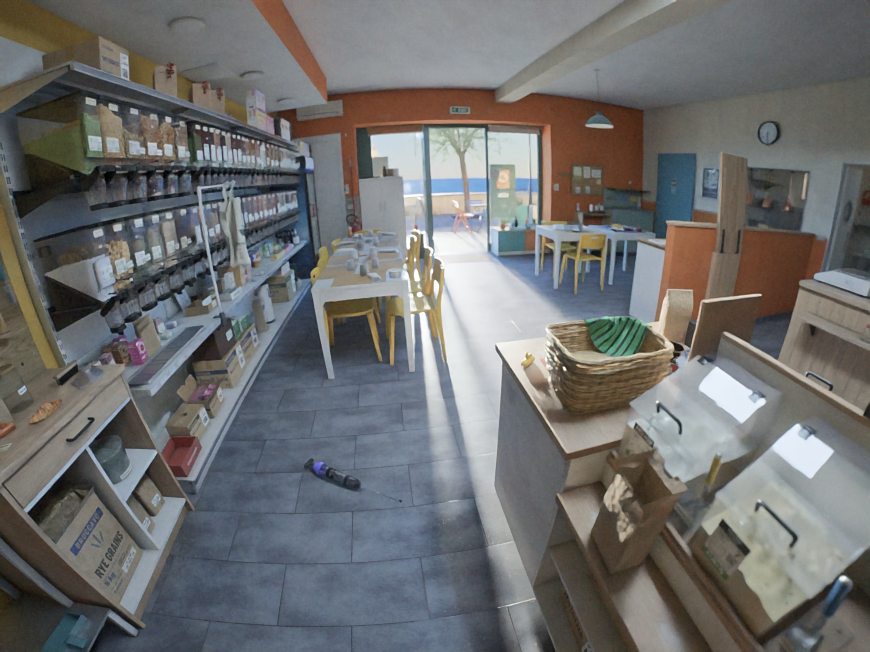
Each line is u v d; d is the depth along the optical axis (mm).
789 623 311
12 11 691
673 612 457
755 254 2841
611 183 6291
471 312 3910
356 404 2395
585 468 799
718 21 1877
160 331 1832
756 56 2267
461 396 2451
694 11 1566
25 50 763
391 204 5900
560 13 2343
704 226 2601
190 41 1622
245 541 1304
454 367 2828
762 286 3024
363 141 5751
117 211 1537
